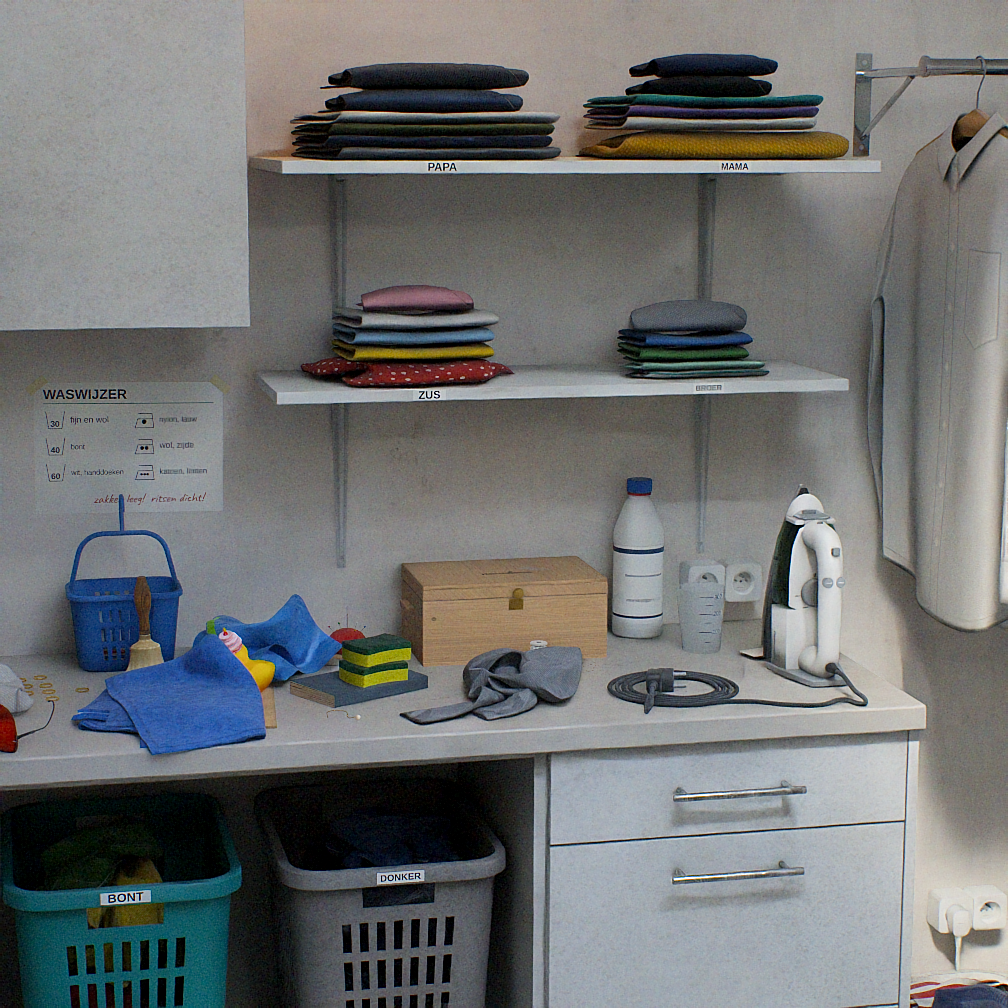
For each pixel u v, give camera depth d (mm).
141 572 3541
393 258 3546
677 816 3191
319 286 3526
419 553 3639
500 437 3636
